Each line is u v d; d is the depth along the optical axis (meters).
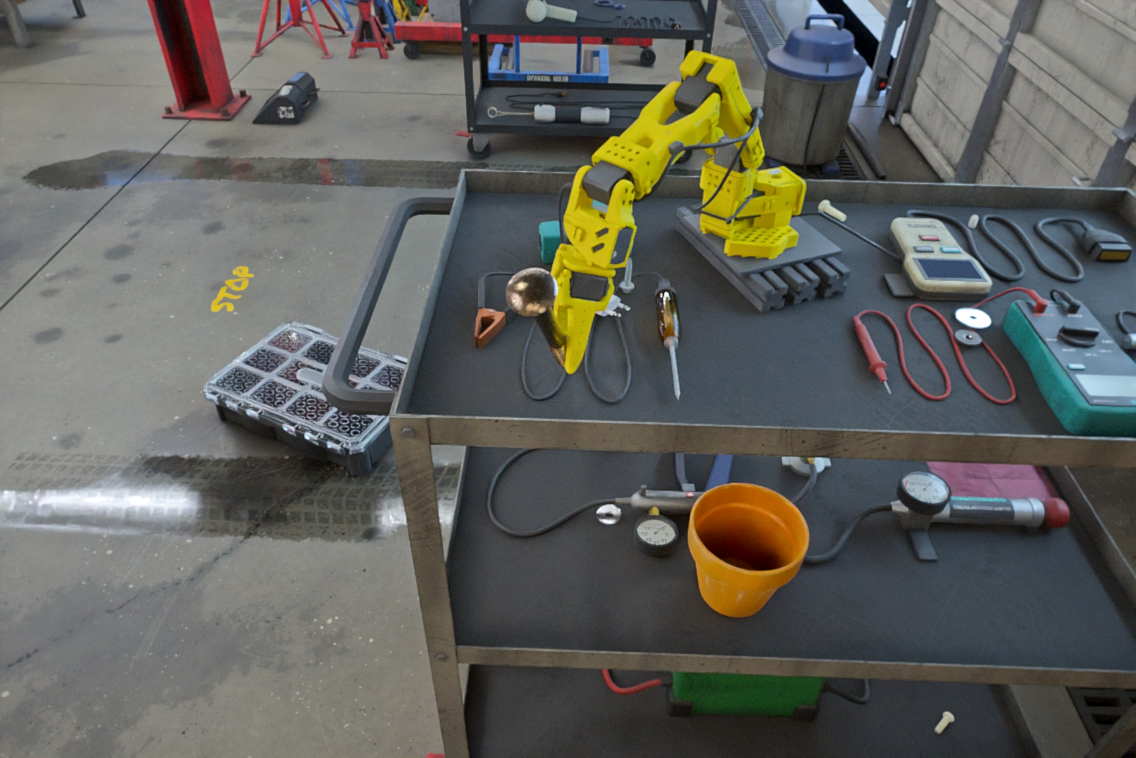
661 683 1.270
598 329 0.856
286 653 1.511
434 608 0.883
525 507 1.145
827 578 1.058
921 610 1.022
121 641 1.525
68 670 1.477
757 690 1.233
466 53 2.906
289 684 1.463
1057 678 0.937
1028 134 2.580
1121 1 2.154
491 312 0.846
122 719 1.407
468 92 2.998
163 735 1.386
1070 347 0.786
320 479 1.856
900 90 3.558
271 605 1.592
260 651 1.513
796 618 1.010
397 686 1.463
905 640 0.988
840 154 3.312
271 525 1.748
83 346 2.228
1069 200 1.081
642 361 0.815
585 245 0.705
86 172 3.066
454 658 0.947
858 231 1.031
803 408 0.763
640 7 3.151
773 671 0.947
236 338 2.269
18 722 1.400
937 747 1.259
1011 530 1.126
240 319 2.340
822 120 3.006
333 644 1.527
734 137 0.795
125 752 1.363
